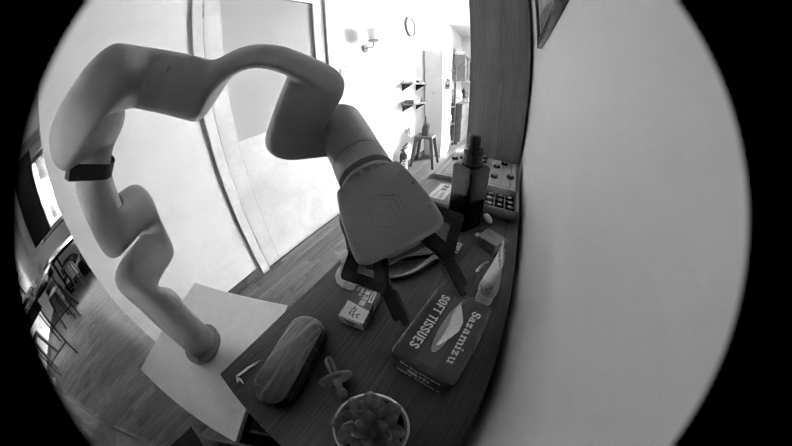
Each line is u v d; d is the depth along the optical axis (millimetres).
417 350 231
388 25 1851
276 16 929
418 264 438
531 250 356
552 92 342
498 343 278
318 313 348
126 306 573
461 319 215
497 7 618
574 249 163
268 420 188
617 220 94
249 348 281
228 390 310
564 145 252
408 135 2976
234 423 249
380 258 210
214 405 270
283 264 1567
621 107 85
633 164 77
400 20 1987
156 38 406
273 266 1548
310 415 204
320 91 208
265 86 1114
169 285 843
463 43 4159
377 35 1560
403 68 2373
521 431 99
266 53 164
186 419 508
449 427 186
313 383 245
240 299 532
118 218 183
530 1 551
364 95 1937
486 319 253
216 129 924
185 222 904
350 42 1535
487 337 290
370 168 247
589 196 149
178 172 808
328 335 313
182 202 867
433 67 2726
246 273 1349
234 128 1031
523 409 121
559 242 213
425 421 197
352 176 247
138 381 537
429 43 2776
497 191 654
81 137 61
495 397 206
